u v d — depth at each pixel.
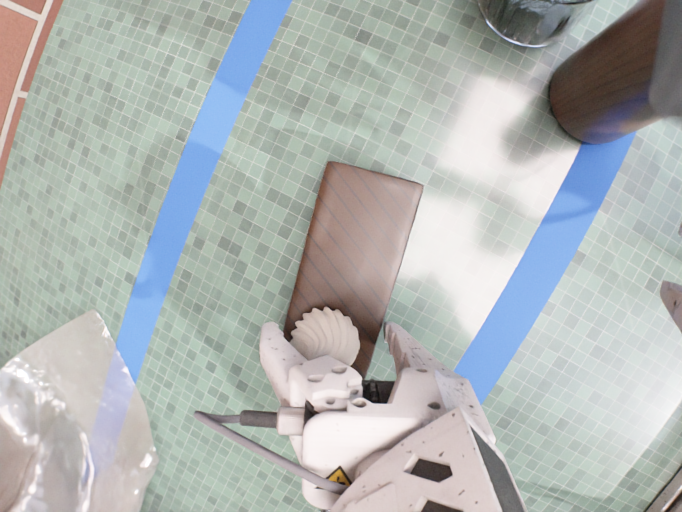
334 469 0.122
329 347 0.185
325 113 0.232
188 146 0.252
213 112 0.246
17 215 0.294
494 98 0.211
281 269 0.251
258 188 0.247
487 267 0.225
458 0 0.207
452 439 0.098
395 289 0.238
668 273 0.203
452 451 0.095
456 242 0.227
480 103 0.213
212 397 0.275
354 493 0.105
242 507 0.284
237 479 0.281
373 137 0.228
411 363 0.166
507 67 0.207
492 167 0.217
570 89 0.174
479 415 0.128
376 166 0.230
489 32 0.206
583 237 0.211
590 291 0.214
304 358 0.166
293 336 0.199
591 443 0.225
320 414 0.117
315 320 0.190
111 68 0.257
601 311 0.214
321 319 0.192
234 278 0.258
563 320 0.220
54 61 0.267
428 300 0.235
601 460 0.225
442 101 0.217
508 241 0.221
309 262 0.203
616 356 0.215
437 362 0.168
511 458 0.237
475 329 0.231
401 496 0.094
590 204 0.208
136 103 0.256
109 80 0.259
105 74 0.259
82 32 0.259
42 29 0.391
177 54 0.246
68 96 0.268
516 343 0.227
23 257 0.298
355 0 0.219
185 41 0.243
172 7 0.242
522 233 0.218
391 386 0.139
